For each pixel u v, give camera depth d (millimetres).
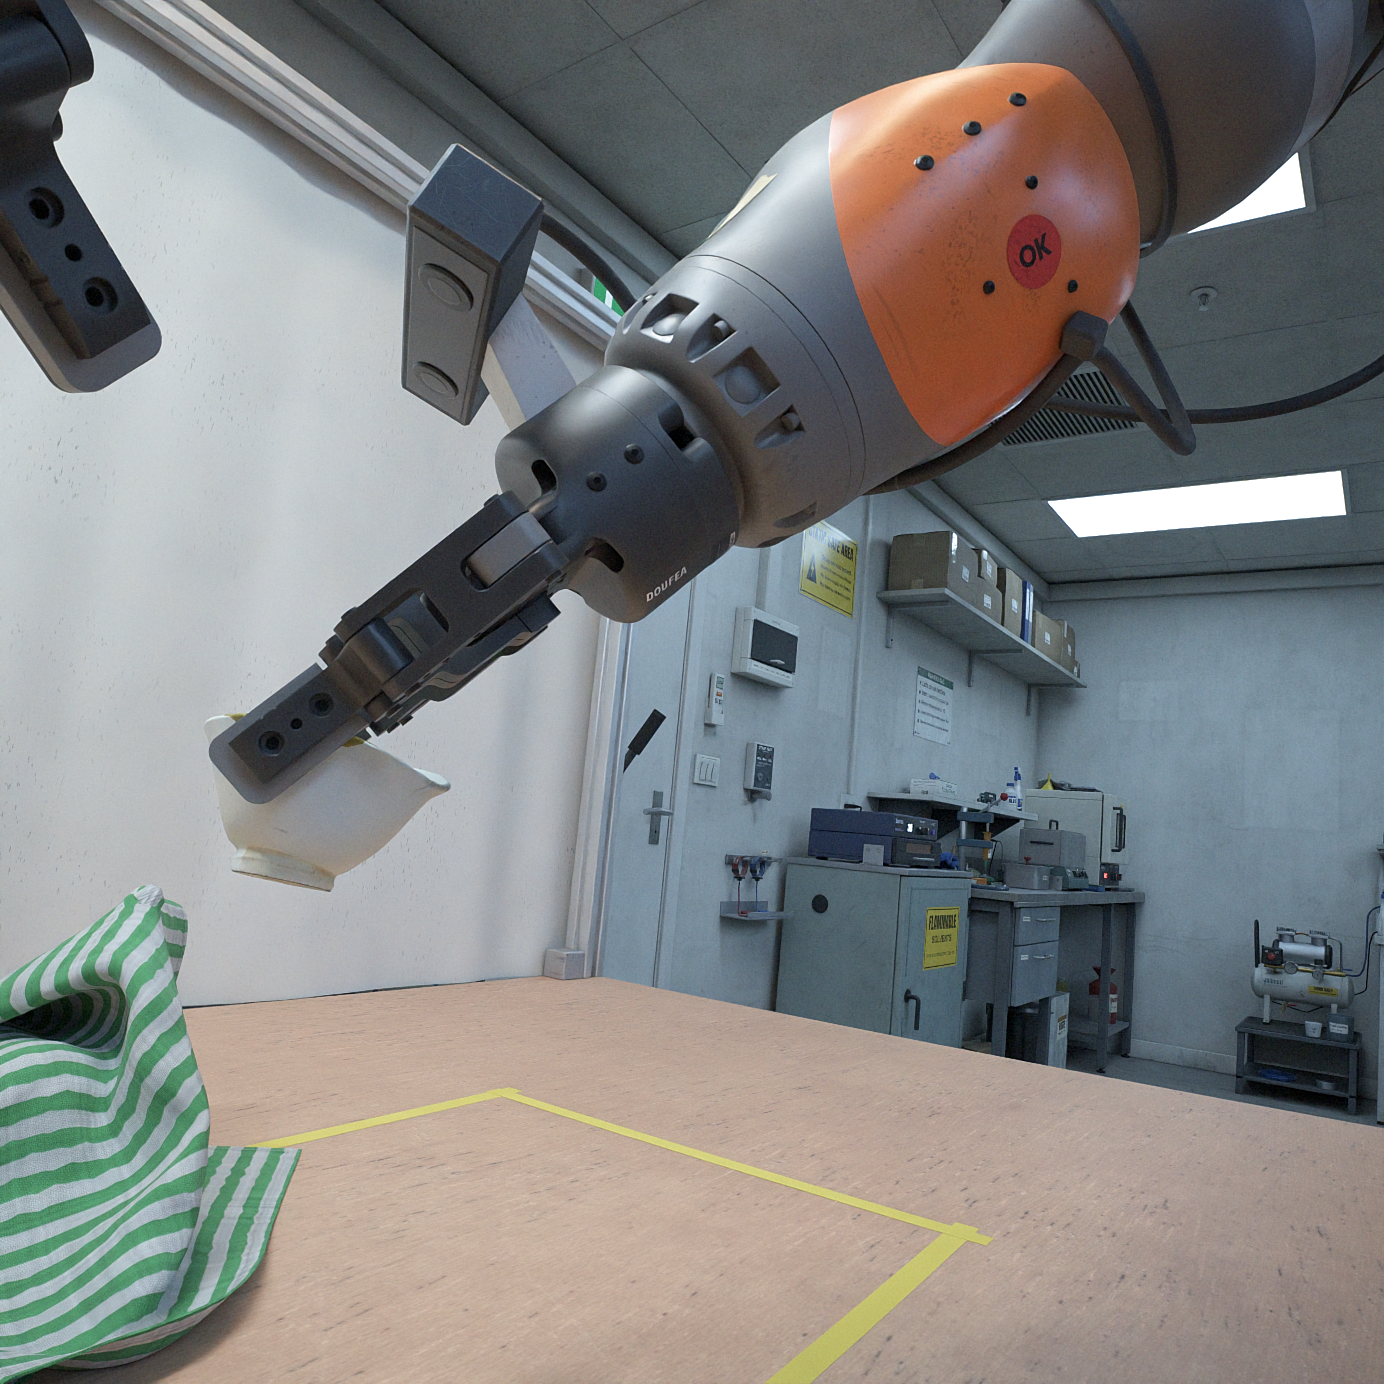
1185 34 374
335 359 1052
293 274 1014
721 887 3061
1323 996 4477
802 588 3480
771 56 2056
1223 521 4505
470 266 275
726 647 3093
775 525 337
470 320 304
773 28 1981
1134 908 5213
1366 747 4797
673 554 313
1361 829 4751
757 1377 380
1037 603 5764
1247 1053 4802
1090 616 5684
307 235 1027
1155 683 5419
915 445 347
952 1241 533
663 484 304
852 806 3698
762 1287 459
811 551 3536
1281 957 4539
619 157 2427
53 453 816
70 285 170
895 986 3035
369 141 1034
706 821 2998
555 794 1342
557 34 2047
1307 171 2203
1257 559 5007
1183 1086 4522
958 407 343
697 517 313
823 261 312
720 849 3058
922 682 4348
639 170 2470
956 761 4686
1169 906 5189
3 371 788
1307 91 389
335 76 1950
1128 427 3650
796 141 354
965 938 3476
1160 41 378
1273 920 4902
